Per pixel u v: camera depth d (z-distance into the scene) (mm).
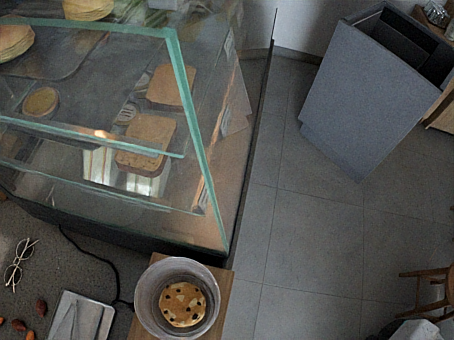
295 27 2203
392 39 1596
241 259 1556
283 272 1536
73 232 661
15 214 663
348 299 1477
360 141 1634
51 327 538
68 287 593
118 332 559
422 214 1793
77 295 584
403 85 1219
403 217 1770
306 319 1411
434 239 1701
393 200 1830
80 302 577
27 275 591
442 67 1482
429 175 1973
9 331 518
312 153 1963
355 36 1272
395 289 1517
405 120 1314
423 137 2171
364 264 1588
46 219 617
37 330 532
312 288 1500
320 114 1772
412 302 1478
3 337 508
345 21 1284
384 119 1415
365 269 1573
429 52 1462
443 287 1530
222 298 462
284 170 1872
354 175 1830
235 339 1337
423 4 1718
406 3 1760
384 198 1832
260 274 1522
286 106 2165
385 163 1985
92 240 657
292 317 1413
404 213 1786
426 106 1178
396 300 1482
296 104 2187
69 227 617
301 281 1517
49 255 624
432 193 1891
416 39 1482
